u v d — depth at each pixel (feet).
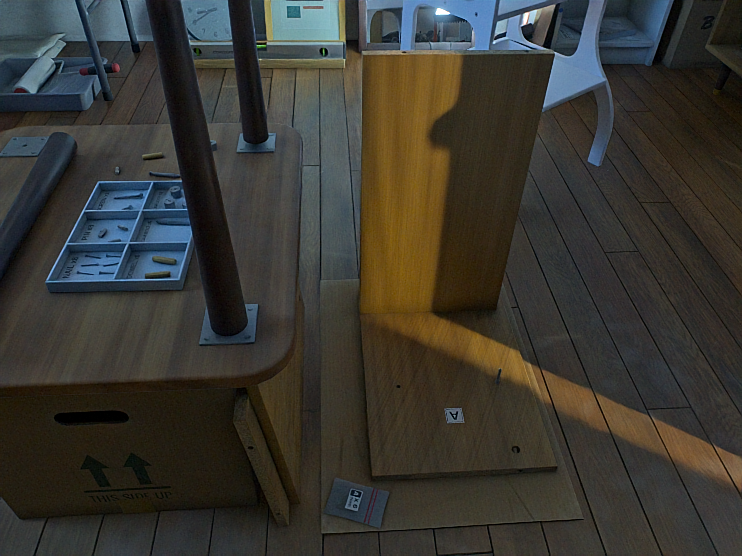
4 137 3.204
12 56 6.638
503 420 3.327
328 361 3.688
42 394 2.032
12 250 2.423
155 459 2.639
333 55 7.027
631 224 4.830
